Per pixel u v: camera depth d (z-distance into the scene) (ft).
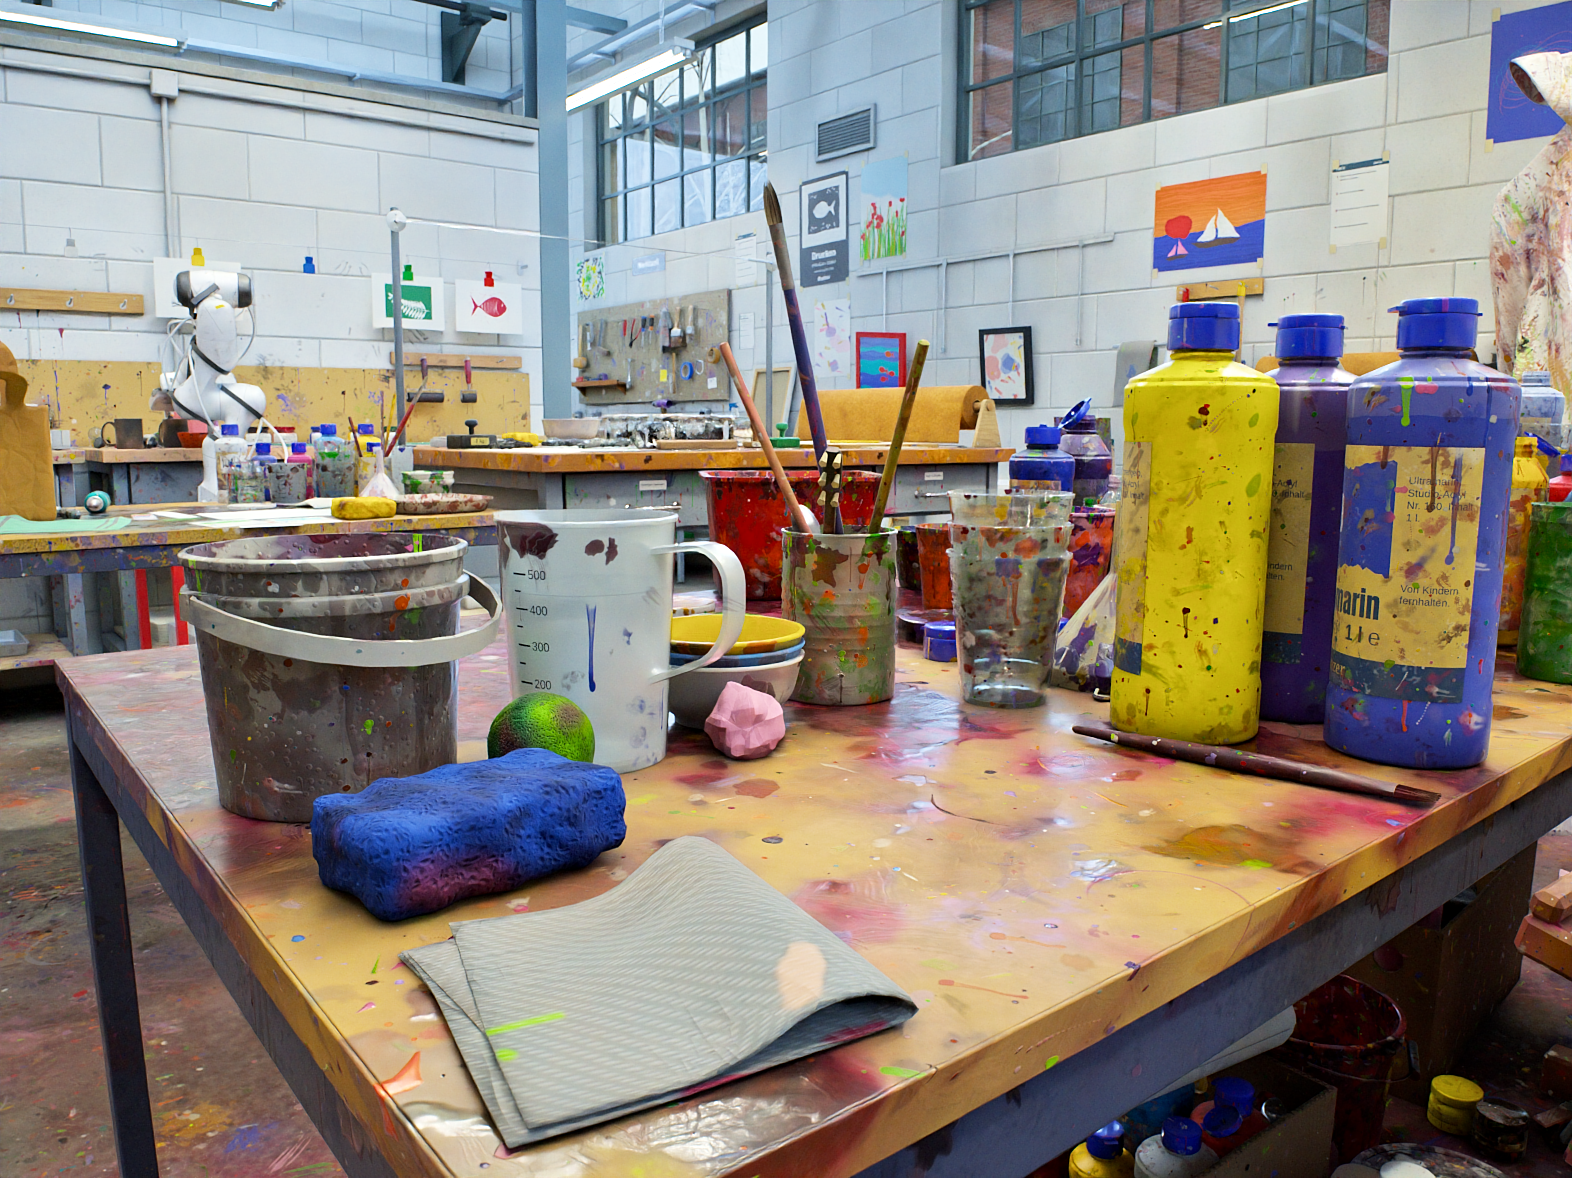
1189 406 1.972
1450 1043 5.160
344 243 14.531
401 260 15.024
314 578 1.561
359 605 1.583
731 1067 0.986
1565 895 1.416
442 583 1.706
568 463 7.795
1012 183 17.347
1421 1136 4.757
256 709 1.598
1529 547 2.629
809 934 1.144
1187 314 2.026
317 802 1.393
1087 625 2.541
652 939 1.171
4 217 12.153
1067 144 16.497
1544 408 4.575
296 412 14.397
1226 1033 1.386
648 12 24.511
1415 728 1.895
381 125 14.631
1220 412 1.959
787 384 21.736
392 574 1.617
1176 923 1.313
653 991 1.095
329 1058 1.078
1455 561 1.846
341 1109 1.125
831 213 20.561
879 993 1.058
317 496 9.082
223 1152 4.632
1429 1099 4.877
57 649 11.797
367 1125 1.002
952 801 1.752
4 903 7.038
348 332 14.701
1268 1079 3.895
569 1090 0.947
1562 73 7.612
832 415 11.938
